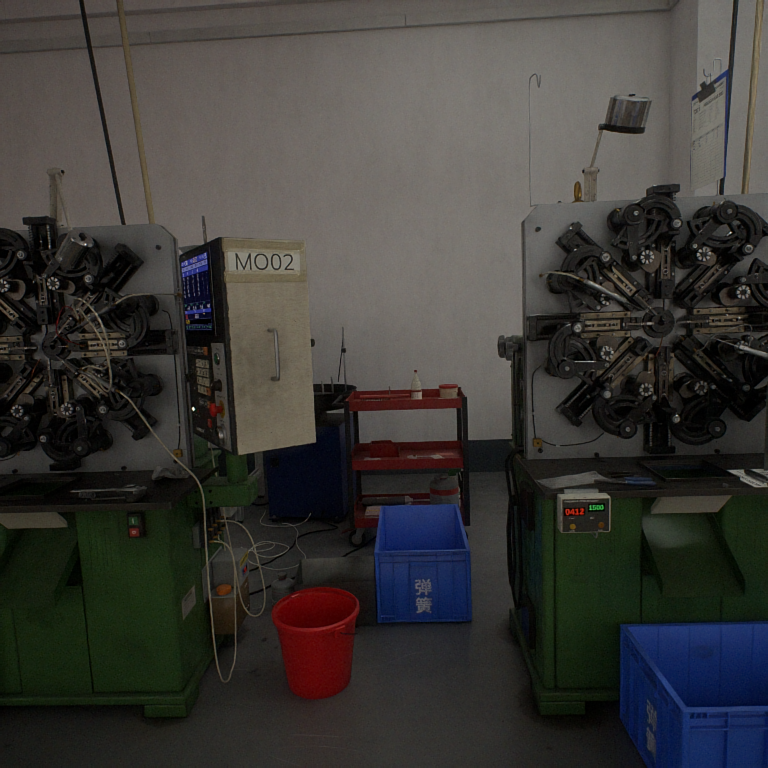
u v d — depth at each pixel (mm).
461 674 2095
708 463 1818
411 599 2451
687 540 1810
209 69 4480
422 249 4566
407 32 4384
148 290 1982
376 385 4707
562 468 1856
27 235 1979
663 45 4314
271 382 1688
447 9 4353
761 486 1593
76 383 2001
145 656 1923
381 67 4422
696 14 3918
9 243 1944
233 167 4558
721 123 1788
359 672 2131
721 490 1548
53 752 1790
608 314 1892
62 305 1990
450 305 4606
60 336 1867
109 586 1900
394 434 4748
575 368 1817
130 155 4583
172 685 1931
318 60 4437
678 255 1881
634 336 1926
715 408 1830
